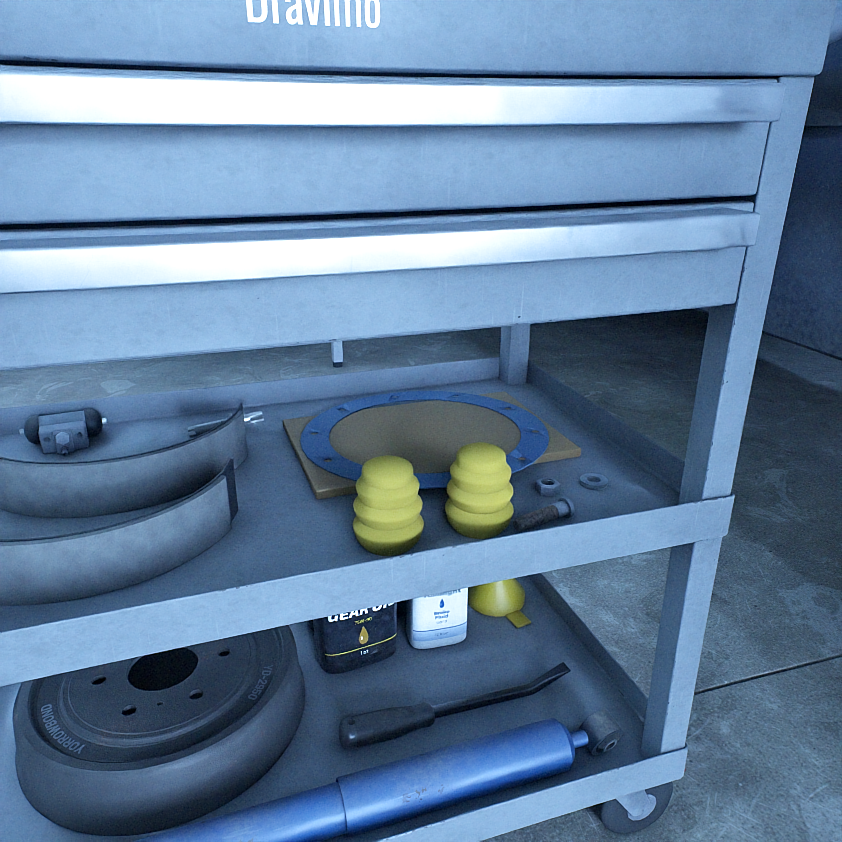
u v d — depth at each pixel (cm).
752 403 222.0
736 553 146.2
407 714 85.3
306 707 89.8
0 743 85.3
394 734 84.1
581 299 55.2
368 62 44.1
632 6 48.0
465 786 75.0
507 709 89.5
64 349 44.8
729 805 93.5
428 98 42.9
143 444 86.4
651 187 53.6
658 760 79.3
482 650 99.2
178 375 245.5
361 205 47.3
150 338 46.2
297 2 41.8
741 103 49.6
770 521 157.8
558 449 82.6
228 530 68.0
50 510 70.2
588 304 55.6
